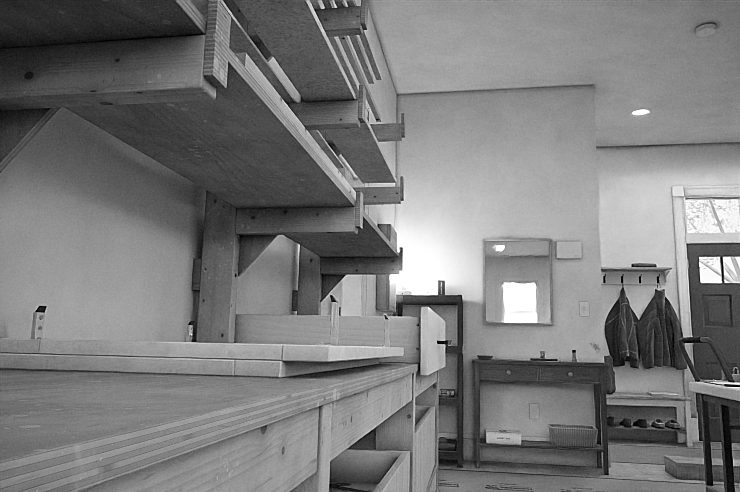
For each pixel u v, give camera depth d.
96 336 1.176
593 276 5.023
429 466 1.932
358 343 1.541
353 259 2.390
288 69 1.410
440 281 4.962
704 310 6.434
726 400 2.366
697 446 5.953
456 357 5.104
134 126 0.994
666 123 6.135
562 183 5.190
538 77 5.168
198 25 0.677
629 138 6.588
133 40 0.705
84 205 1.143
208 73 0.681
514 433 4.656
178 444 0.302
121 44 0.707
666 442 6.174
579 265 5.056
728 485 2.448
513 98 5.384
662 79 5.153
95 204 1.175
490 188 5.288
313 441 0.577
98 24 0.676
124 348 0.749
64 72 0.714
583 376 4.603
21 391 0.444
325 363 0.913
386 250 2.208
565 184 5.184
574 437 4.568
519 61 4.889
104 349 0.754
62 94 0.711
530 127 5.316
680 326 6.235
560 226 5.134
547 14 4.198
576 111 5.270
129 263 1.289
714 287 6.442
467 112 5.435
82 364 0.751
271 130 0.999
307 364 0.817
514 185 5.257
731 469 2.455
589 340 4.947
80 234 1.131
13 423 0.275
